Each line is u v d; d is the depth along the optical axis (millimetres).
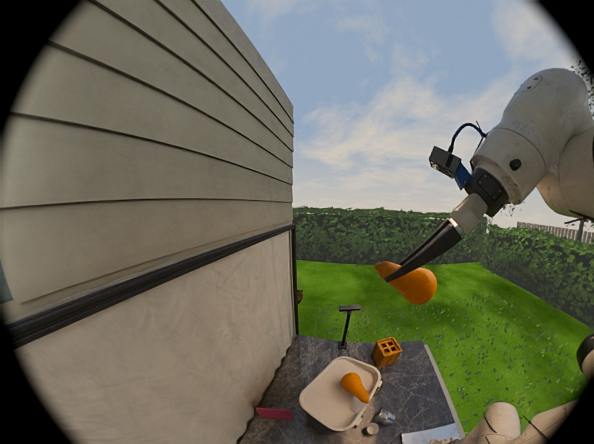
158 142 154
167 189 194
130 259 121
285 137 735
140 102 87
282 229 592
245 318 382
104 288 57
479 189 87
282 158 721
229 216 393
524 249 1095
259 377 398
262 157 542
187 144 217
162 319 140
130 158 108
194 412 99
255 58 334
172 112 158
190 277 218
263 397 441
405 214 3618
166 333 139
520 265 1135
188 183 243
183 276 205
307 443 167
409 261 154
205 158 282
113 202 94
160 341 123
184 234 243
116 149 80
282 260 676
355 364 366
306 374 537
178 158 208
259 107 453
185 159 226
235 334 328
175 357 138
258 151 510
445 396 205
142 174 137
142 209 148
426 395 261
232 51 219
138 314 102
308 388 281
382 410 250
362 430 200
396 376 436
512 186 53
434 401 211
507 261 1614
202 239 293
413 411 213
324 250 4584
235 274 359
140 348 81
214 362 229
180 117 180
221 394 196
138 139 113
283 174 755
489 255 2410
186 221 250
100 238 73
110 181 82
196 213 277
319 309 2313
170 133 170
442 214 3422
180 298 192
